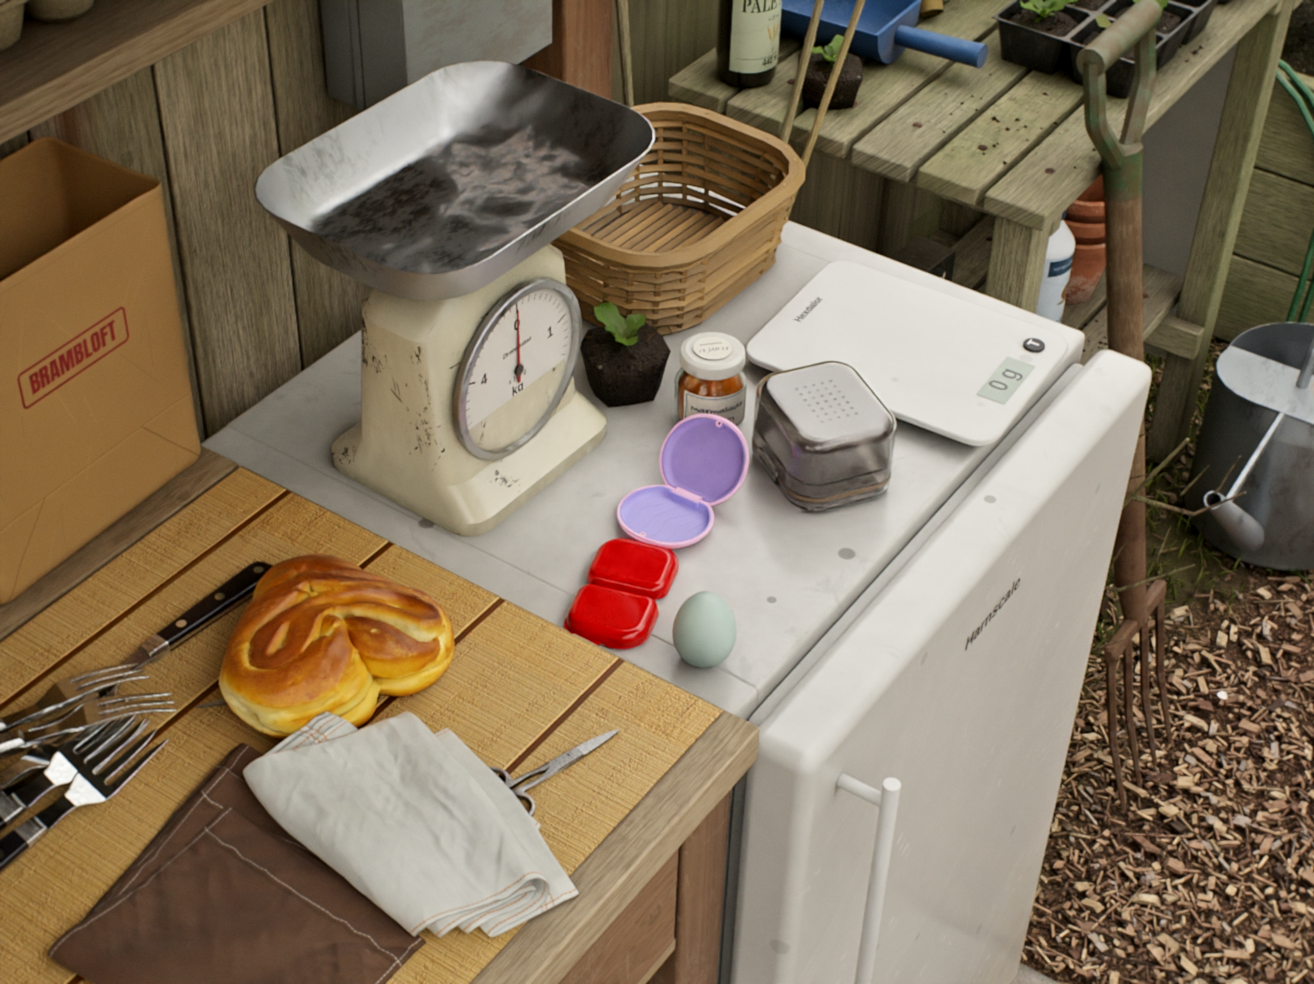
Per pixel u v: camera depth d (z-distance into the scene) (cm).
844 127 208.3
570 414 154.8
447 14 159.3
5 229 138.6
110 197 138.4
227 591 136.3
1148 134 276.1
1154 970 224.1
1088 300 276.0
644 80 228.5
